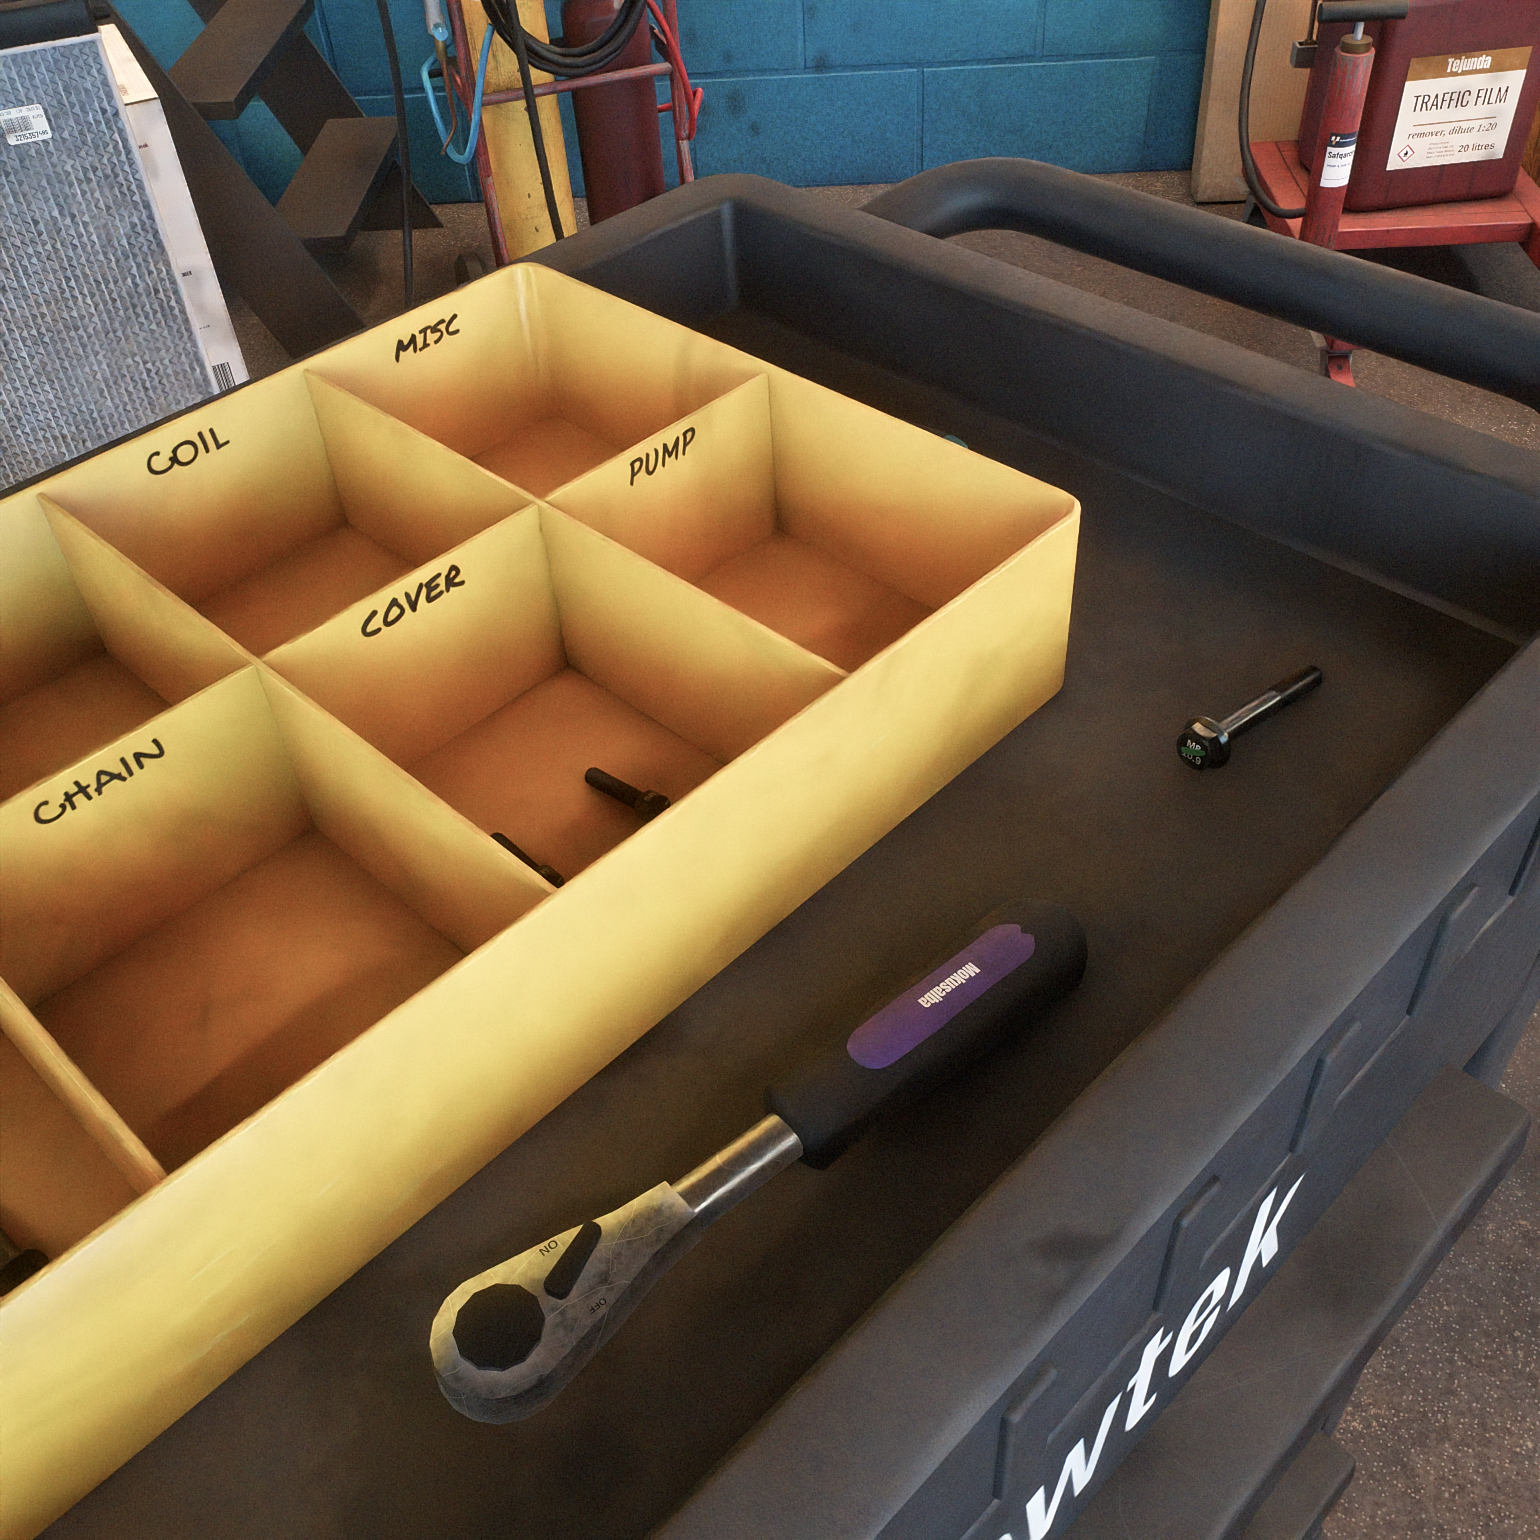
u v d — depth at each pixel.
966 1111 0.389
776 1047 0.407
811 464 0.538
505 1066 0.369
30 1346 0.296
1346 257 0.618
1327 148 2.285
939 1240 0.313
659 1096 0.398
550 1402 0.325
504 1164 0.385
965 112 2.965
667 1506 0.323
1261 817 0.458
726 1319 0.352
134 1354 0.319
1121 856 0.450
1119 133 2.986
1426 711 0.487
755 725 0.454
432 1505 0.326
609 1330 0.334
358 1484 0.330
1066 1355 0.313
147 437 0.516
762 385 0.529
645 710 0.499
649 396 0.586
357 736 0.401
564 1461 0.331
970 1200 0.371
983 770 0.479
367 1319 0.357
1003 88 2.932
